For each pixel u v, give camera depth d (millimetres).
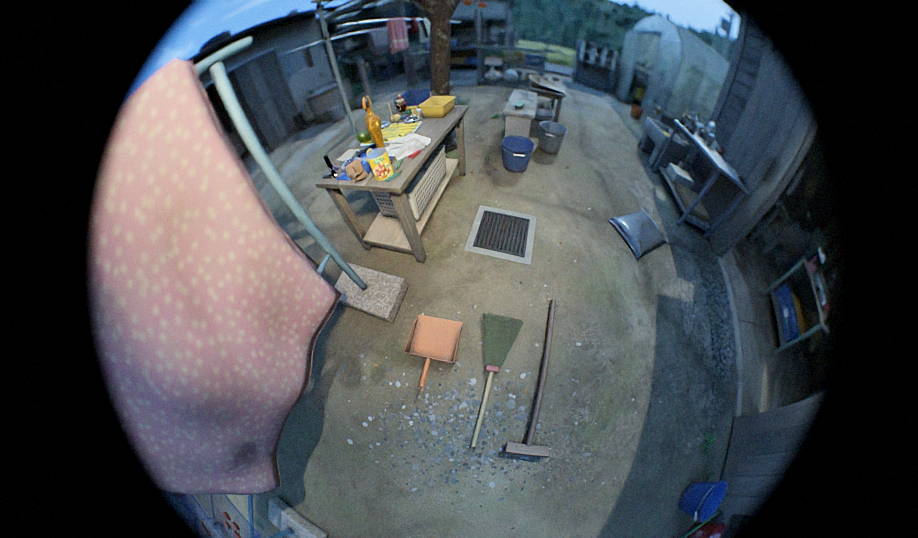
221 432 183
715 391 613
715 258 1121
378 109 2735
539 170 1613
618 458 597
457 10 2729
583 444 674
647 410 696
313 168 1901
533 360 906
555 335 959
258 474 247
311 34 1845
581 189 1493
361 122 2478
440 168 1280
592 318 986
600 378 828
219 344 252
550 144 1664
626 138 2127
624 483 507
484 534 459
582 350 909
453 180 1560
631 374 812
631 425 675
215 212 234
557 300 1050
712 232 1160
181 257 167
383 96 3221
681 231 1277
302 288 537
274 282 423
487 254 1205
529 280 1115
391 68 4441
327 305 658
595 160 1737
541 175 1577
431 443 728
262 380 358
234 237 292
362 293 999
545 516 491
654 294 1020
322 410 776
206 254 230
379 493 575
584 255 1182
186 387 124
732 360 669
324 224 1406
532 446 673
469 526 491
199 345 193
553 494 556
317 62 2450
